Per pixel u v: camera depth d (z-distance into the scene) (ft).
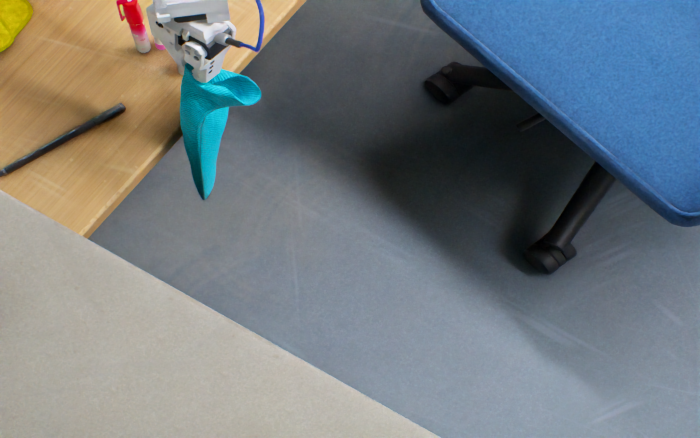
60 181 5.789
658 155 6.827
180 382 4.879
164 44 5.412
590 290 8.211
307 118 8.455
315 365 8.073
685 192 6.798
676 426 8.015
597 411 8.030
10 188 5.778
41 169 5.801
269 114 8.458
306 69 8.535
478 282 8.213
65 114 5.864
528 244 8.276
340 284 8.197
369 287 8.195
